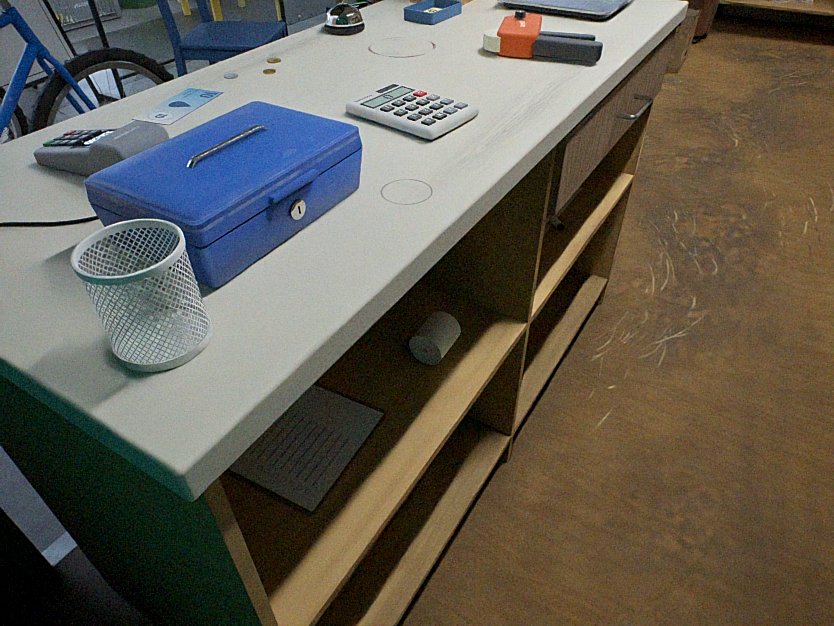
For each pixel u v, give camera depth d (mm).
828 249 2208
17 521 1394
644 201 2494
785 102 3309
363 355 1126
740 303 1974
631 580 1270
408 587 1156
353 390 1058
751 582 1263
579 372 1741
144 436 434
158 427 441
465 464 1372
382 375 1085
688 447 1532
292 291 564
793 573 1277
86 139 757
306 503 881
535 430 1580
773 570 1282
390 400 1039
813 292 2014
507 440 1423
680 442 1544
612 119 1164
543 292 1266
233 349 504
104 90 3584
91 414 452
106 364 492
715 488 1439
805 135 2974
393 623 1105
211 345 508
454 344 1146
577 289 1868
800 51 3994
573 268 1954
